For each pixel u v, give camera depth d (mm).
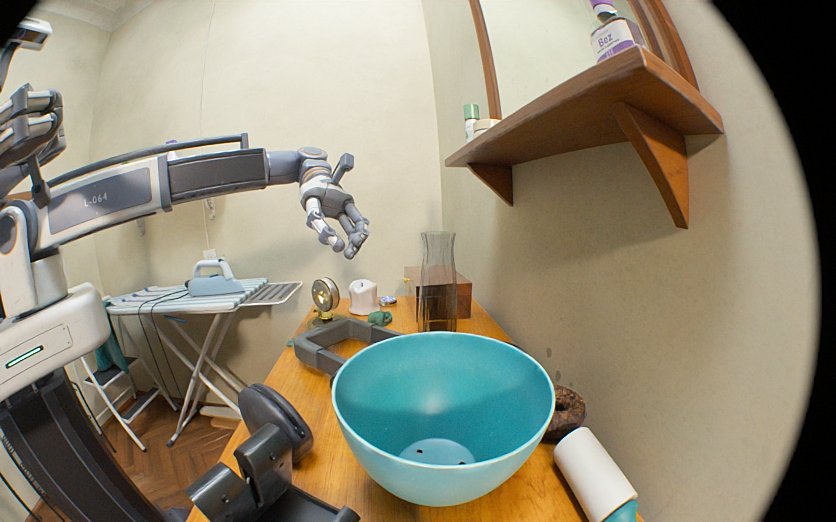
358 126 1081
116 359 1170
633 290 211
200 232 1241
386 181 1159
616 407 225
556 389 288
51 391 277
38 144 74
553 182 348
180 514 623
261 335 1413
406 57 959
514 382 246
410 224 1217
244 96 1021
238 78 984
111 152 1060
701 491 64
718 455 62
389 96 1031
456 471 130
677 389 137
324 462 270
